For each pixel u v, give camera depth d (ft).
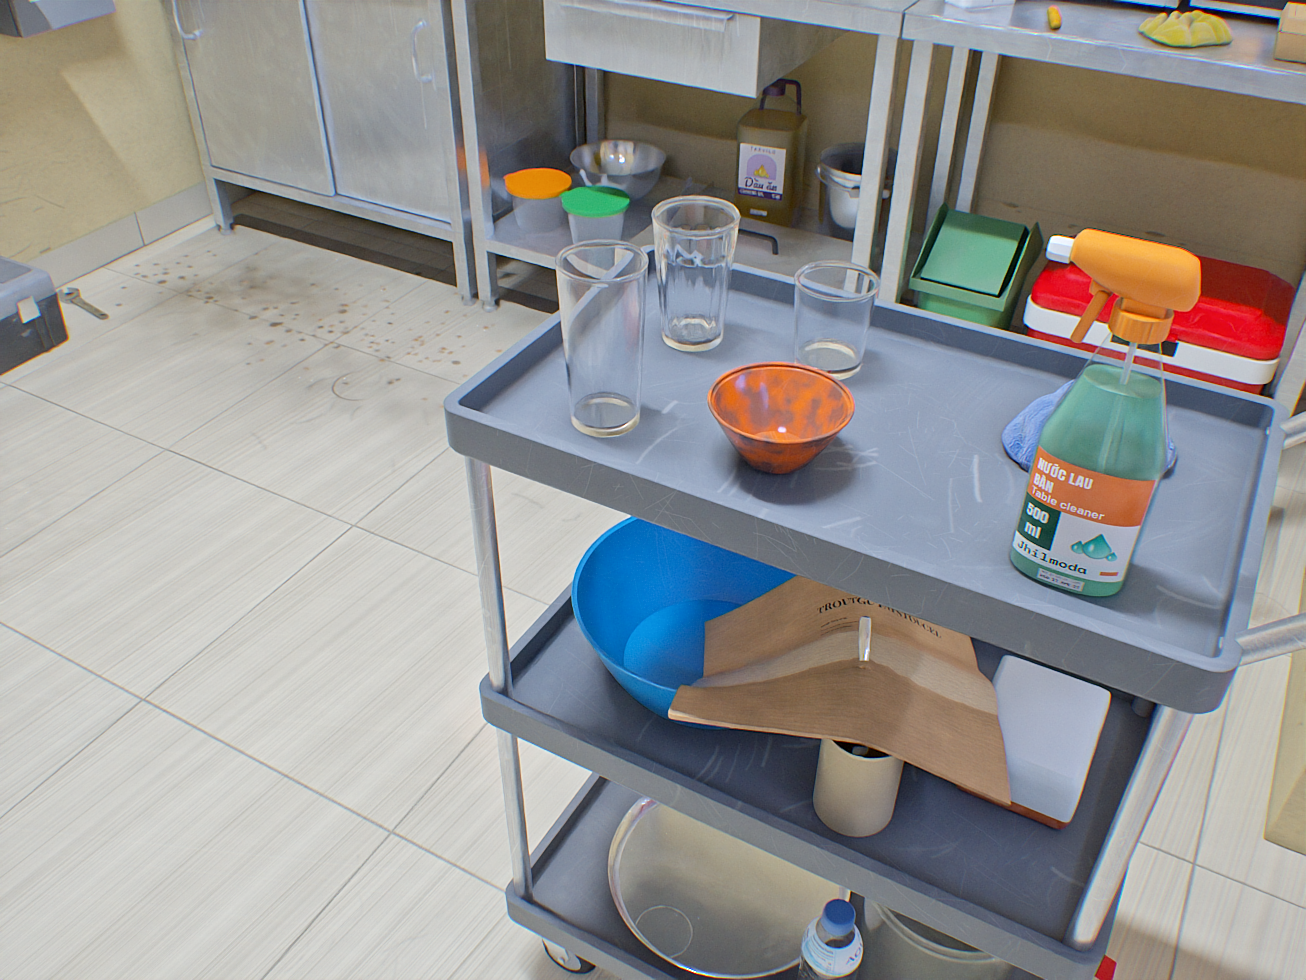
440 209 9.015
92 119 9.350
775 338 3.563
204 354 8.707
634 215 9.200
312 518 7.137
